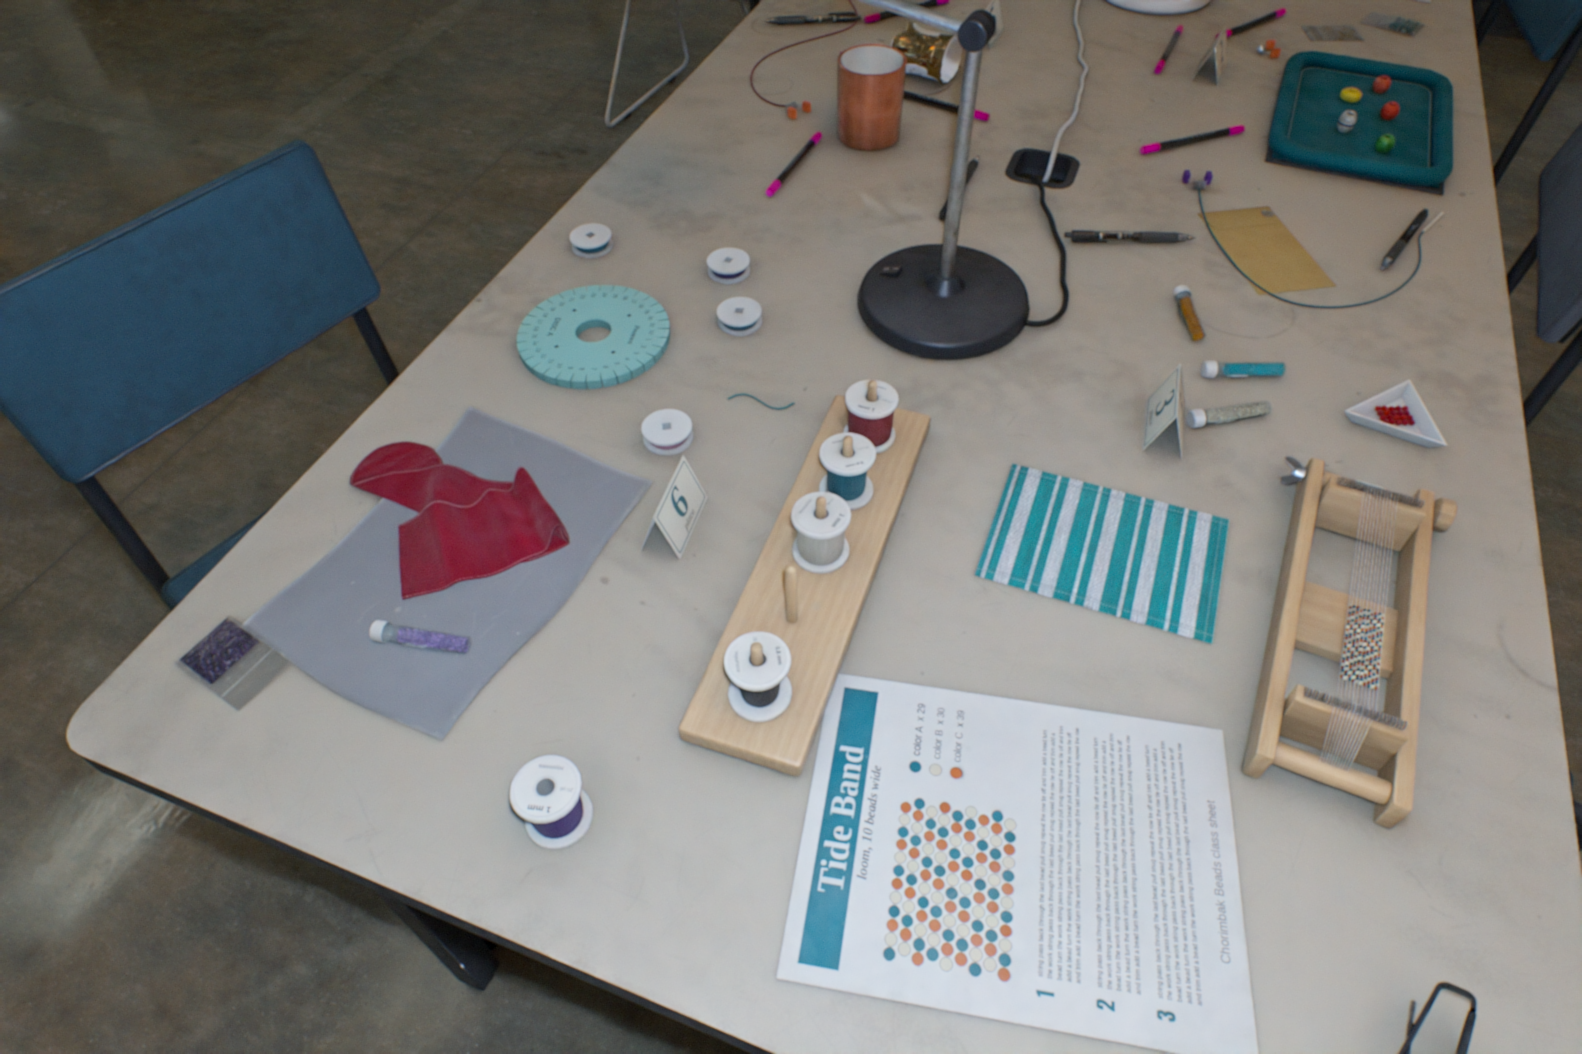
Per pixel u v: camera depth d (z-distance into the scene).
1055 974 0.589
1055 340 0.972
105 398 1.005
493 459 0.870
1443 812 0.654
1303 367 0.943
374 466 0.866
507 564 0.789
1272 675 0.688
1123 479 0.851
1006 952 0.597
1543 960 0.594
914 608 0.765
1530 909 0.613
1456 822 0.650
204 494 1.850
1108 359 0.953
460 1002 1.272
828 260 1.062
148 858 1.399
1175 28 1.420
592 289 1.016
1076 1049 0.565
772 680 0.648
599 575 0.789
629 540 0.812
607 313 0.990
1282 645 0.704
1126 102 1.281
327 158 2.633
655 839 0.647
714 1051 1.232
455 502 0.823
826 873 0.630
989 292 0.984
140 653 0.745
